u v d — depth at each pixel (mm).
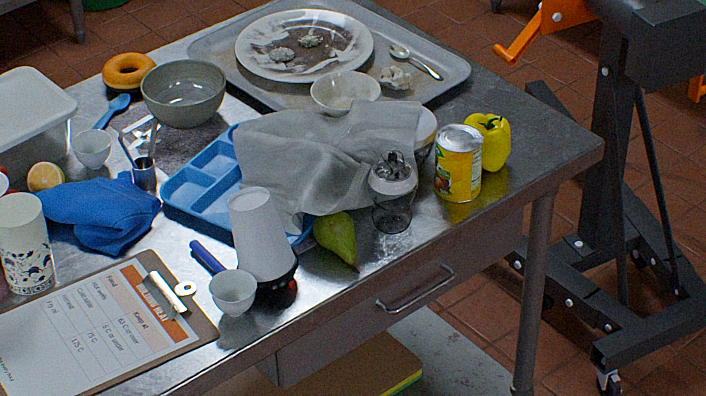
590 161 2096
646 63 2490
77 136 2031
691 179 3462
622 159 2858
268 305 1785
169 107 2060
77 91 2225
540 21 2664
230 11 4205
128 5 4252
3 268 1789
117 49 4025
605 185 2881
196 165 2028
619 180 2756
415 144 1968
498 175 2019
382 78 2200
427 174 2022
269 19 2371
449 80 2231
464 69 2240
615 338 2766
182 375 1677
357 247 1883
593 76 3875
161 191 1959
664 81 2527
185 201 1969
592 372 2887
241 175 2015
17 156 2072
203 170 2001
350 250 1843
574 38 4054
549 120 2140
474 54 3976
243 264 1777
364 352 2543
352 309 1924
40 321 1753
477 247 2076
